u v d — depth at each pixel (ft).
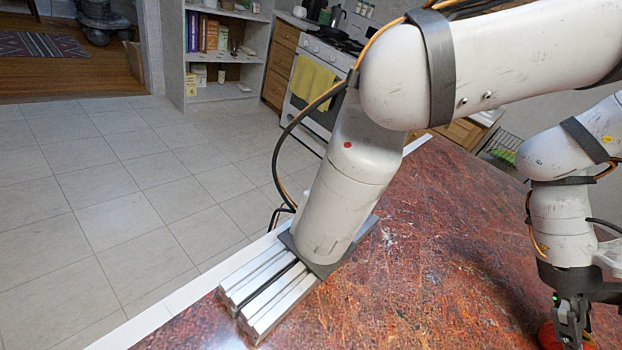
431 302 1.503
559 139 1.125
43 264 3.442
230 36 7.945
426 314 1.431
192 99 7.170
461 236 2.084
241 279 1.134
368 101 0.735
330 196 1.036
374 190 0.984
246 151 6.743
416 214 2.128
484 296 1.664
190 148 6.157
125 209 4.421
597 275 1.225
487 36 0.609
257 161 6.560
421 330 1.349
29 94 5.895
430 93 0.681
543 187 1.346
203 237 4.464
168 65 6.875
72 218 4.028
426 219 2.117
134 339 0.975
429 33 0.626
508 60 0.622
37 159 4.650
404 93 0.691
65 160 4.816
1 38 7.286
